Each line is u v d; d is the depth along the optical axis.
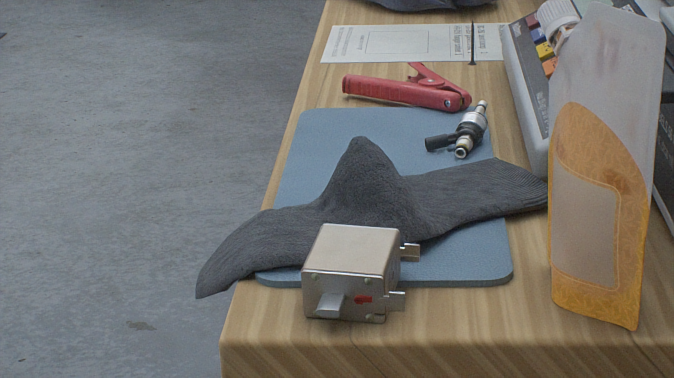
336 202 0.706
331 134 0.878
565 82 0.611
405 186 0.686
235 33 4.842
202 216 3.048
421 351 0.594
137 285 2.684
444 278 0.646
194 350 2.395
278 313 0.624
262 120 3.767
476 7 1.260
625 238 0.574
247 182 3.262
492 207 0.717
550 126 0.636
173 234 2.947
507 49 0.977
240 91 4.074
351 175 0.690
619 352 0.587
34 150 3.579
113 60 4.518
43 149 3.584
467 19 1.212
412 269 0.658
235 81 4.190
